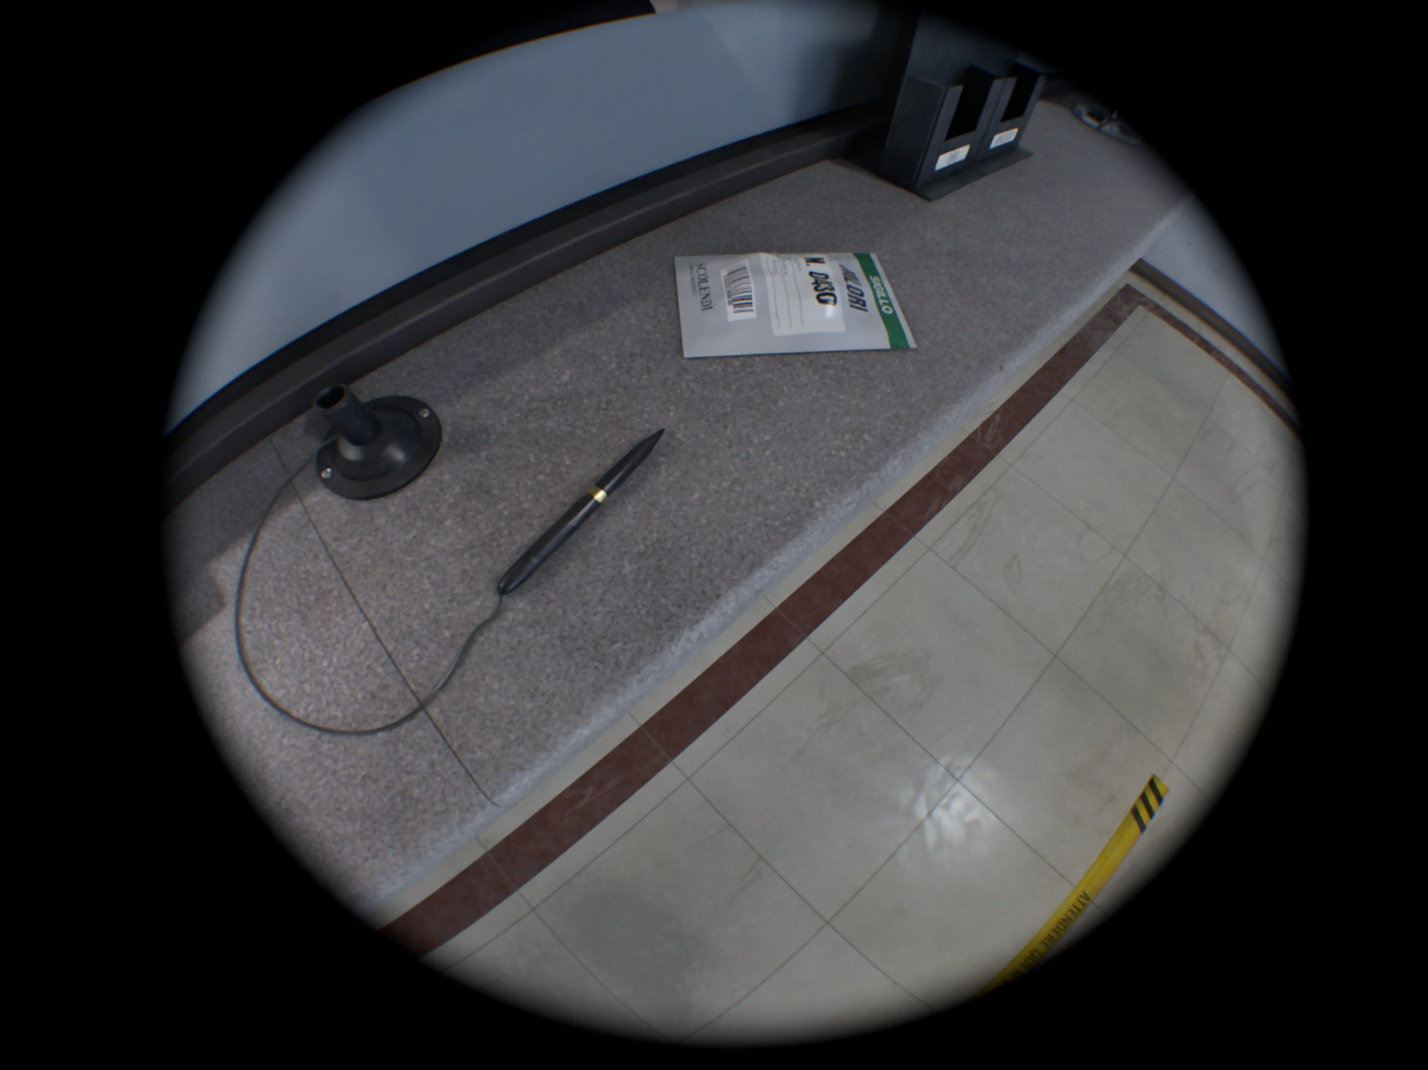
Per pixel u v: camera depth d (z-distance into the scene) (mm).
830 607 1288
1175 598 1336
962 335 371
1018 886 991
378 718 229
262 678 232
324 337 321
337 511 280
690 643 259
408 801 213
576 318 360
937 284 399
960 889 991
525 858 990
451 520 281
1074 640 1269
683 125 404
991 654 1246
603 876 984
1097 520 1446
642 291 377
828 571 1334
